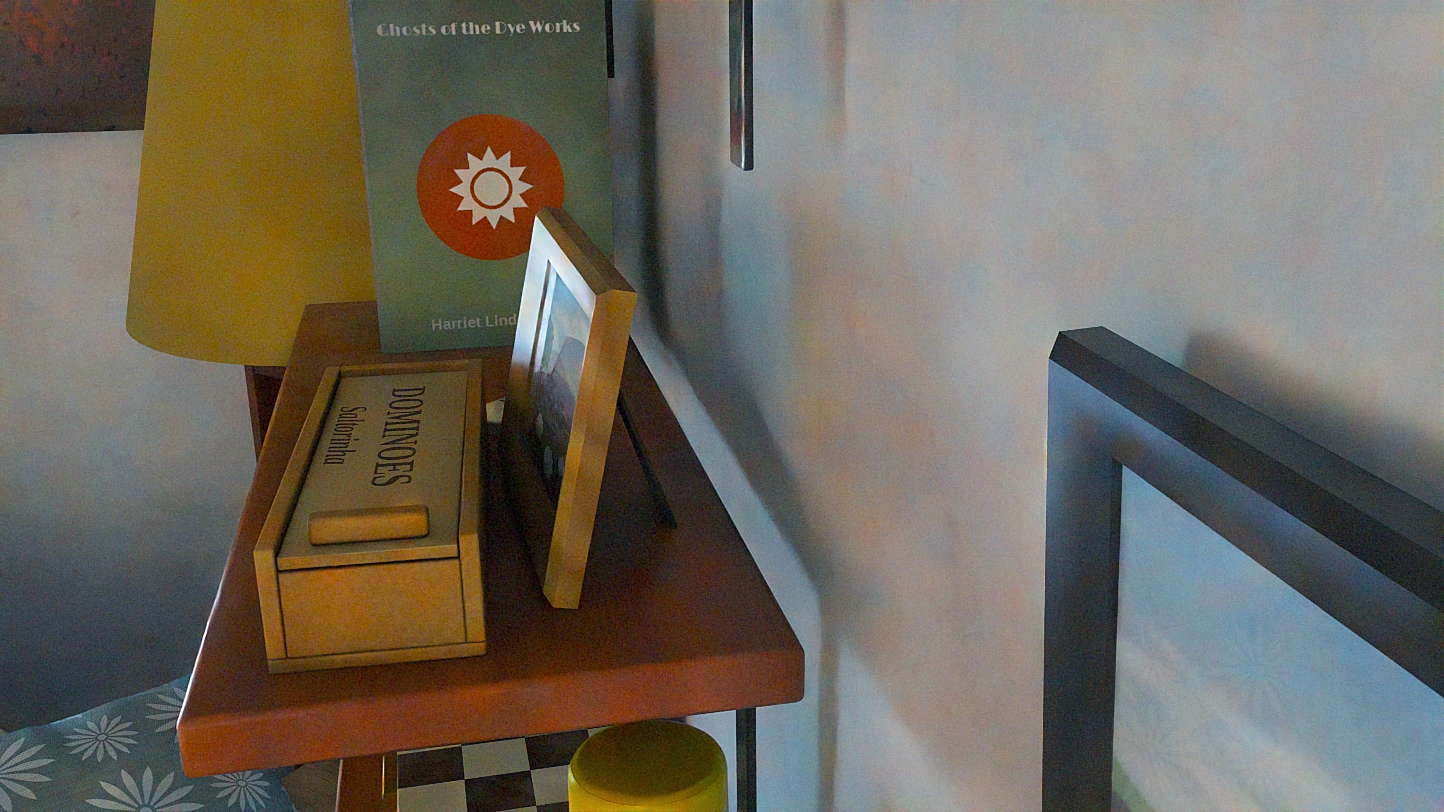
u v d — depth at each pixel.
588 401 0.440
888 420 0.408
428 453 0.494
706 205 0.657
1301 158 0.206
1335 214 0.199
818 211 0.466
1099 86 0.265
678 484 0.566
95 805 1.262
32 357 2.022
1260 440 0.193
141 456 2.099
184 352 0.936
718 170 0.623
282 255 0.906
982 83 0.320
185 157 0.923
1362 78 0.191
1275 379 0.216
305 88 0.895
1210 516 0.206
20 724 2.192
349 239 0.908
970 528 0.350
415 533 0.421
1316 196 0.203
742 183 0.577
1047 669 0.265
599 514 0.537
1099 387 0.228
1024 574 0.318
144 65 1.899
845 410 0.452
